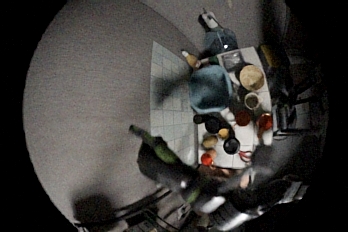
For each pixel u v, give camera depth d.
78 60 0.144
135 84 0.317
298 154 0.347
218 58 0.540
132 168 0.266
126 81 0.288
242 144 0.434
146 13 0.351
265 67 0.671
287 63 0.370
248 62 0.411
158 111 0.396
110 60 0.236
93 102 0.197
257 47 0.662
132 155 0.277
